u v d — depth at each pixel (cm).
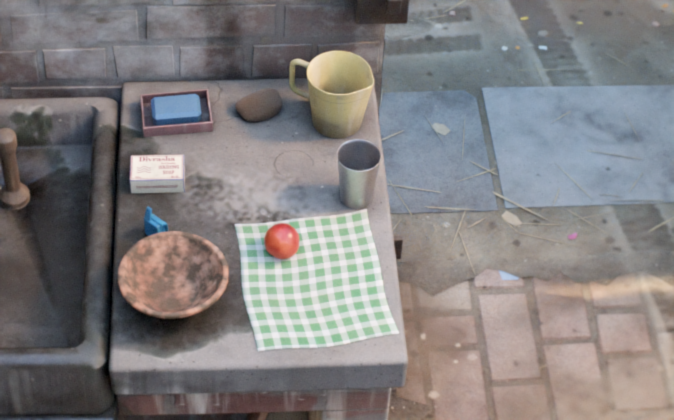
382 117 376.4
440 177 361.7
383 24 262.1
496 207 354.7
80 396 228.7
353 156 245.7
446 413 312.8
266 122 260.8
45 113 263.5
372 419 241.2
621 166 364.5
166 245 234.6
